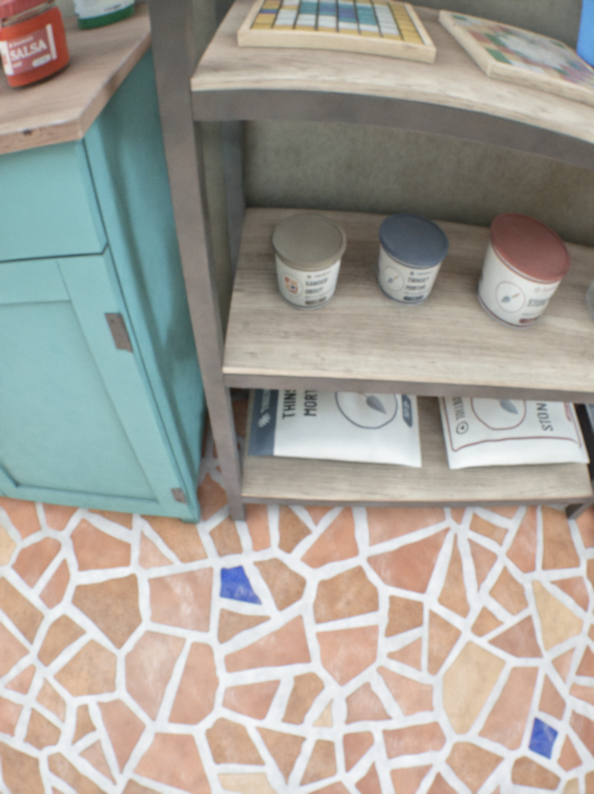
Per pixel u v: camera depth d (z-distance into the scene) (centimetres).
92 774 78.2
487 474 103.1
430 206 87.0
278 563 106.2
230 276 102.7
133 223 55.4
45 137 34.5
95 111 36.7
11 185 39.4
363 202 87.3
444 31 49.2
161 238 68.5
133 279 57.5
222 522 110.7
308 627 99.0
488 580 104.6
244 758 83.5
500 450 98.2
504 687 91.0
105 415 72.6
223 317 112.4
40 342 59.2
